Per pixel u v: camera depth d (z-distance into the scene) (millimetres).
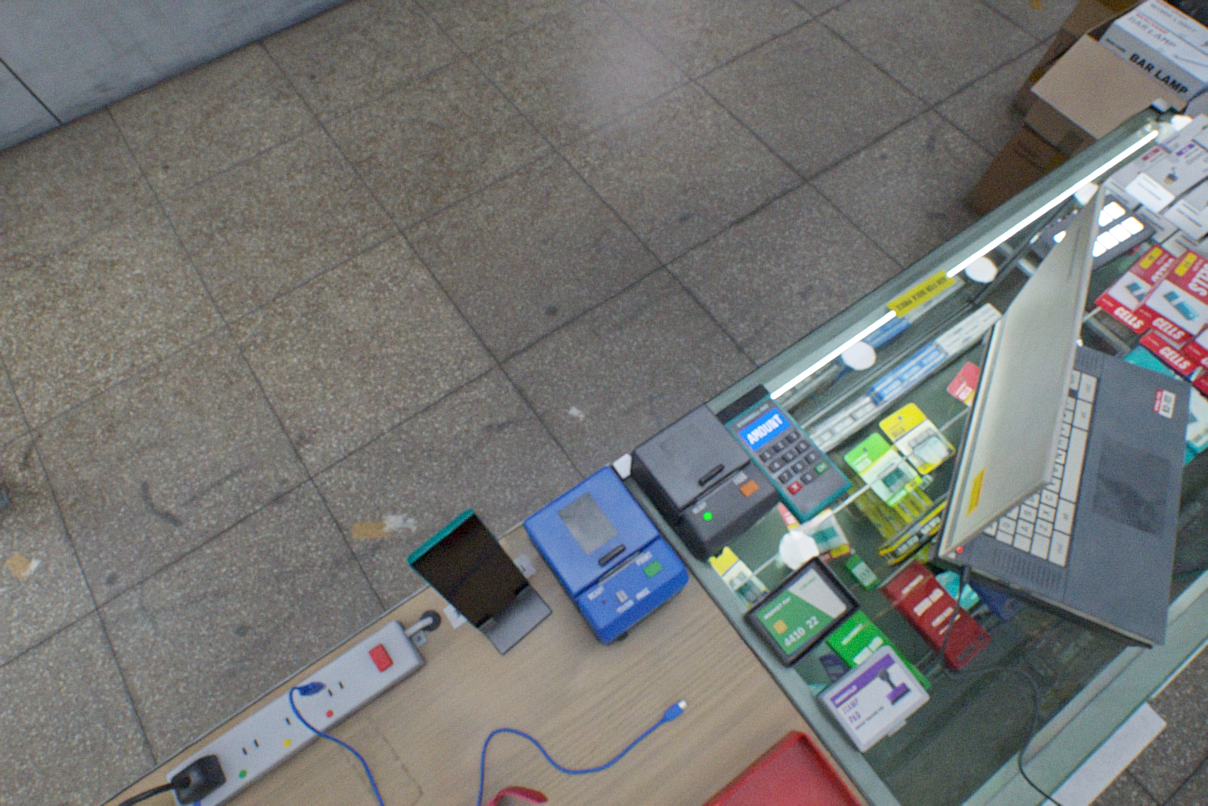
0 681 1534
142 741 1479
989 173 1947
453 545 570
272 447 1766
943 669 669
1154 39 1478
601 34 2419
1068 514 707
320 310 1941
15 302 1969
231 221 2083
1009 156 1865
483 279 1977
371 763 660
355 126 2244
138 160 2196
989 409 712
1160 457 731
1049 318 616
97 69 2207
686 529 700
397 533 1667
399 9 2493
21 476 1741
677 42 2397
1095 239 582
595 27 2436
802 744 658
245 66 2376
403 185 2132
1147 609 666
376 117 2260
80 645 1565
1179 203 860
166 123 2264
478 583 620
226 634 1571
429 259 2010
